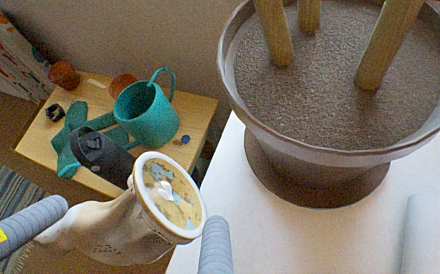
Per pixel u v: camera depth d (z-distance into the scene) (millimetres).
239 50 259
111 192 651
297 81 227
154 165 181
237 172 385
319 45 240
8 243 110
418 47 221
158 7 664
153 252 169
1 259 106
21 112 1964
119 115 624
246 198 365
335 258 310
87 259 1327
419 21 234
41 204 147
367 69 193
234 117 430
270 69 239
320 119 207
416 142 163
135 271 1258
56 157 737
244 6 259
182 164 649
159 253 170
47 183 1599
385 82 210
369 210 327
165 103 620
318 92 218
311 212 340
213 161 401
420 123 190
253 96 230
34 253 1394
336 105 209
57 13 843
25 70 1099
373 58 182
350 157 170
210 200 373
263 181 351
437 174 328
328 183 297
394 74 212
